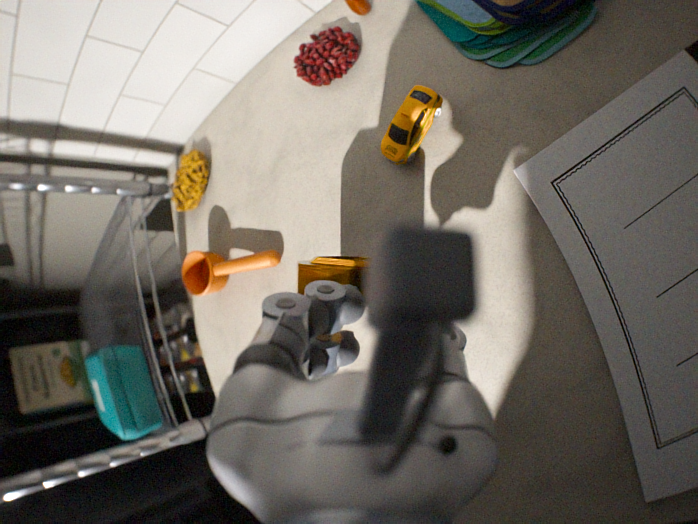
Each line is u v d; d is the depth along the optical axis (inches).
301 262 8.76
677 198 4.65
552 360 7.22
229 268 13.27
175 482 68.84
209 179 16.06
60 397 25.09
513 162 7.74
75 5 6.09
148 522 69.28
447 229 2.05
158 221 27.09
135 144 15.66
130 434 13.87
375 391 2.72
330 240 11.50
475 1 6.85
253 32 11.63
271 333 4.94
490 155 8.13
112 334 22.29
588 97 6.07
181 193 16.89
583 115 6.27
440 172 9.07
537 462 7.17
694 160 4.20
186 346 36.38
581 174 6.37
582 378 6.62
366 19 10.11
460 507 2.88
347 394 3.59
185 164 16.51
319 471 2.70
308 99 11.91
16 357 22.08
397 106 9.72
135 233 27.24
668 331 4.90
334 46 10.35
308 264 8.22
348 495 2.48
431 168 9.23
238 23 10.77
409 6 9.00
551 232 7.14
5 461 73.02
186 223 17.61
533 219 7.54
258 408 3.54
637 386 5.36
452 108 8.65
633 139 5.26
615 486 5.43
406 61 9.36
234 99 14.87
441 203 9.12
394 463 2.13
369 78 10.25
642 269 5.43
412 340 2.48
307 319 5.71
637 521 4.72
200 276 15.51
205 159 15.70
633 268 5.61
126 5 7.30
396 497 2.46
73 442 94.10
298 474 2.72
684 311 4.61
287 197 12.65
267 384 3.78
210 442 3.49
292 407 3.57
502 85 7.61
